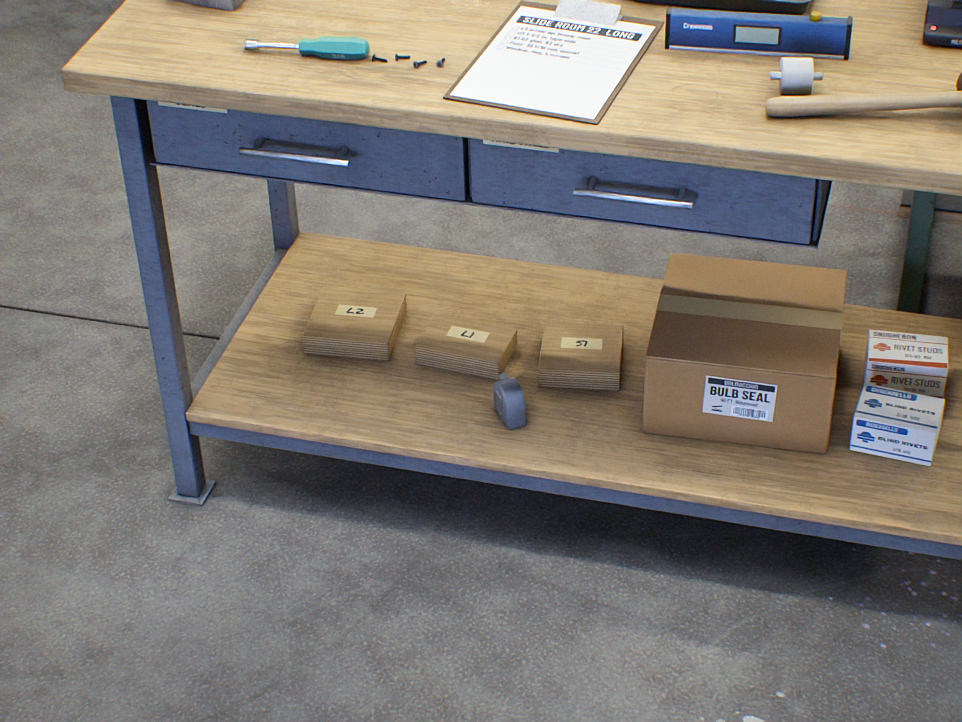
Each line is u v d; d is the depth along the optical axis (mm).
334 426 2993
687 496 2842
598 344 3089
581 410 3009
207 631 2903
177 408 3031
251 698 2787
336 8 2754
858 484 2844
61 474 3221
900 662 2810
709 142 2409
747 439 2917
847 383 3047
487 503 3129
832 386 2816
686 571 2983
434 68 2593
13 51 4517
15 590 2989
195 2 2773
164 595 2971
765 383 2841
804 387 2829
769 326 2914
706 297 2983
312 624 2909
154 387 3414
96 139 4159
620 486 2867
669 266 3057
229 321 3577
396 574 2995
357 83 2564
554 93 2517
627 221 2572
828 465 2882
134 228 2818
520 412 2958
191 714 2764
